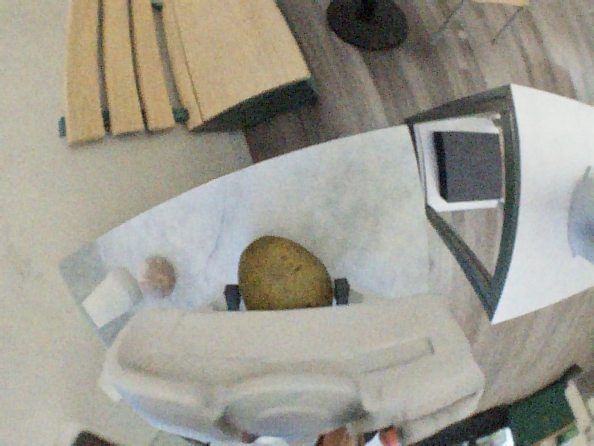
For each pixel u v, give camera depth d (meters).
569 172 0.119
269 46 0.519
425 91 0.757
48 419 0.121
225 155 0.942
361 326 0.109
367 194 0.173
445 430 1.475
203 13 0.498
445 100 0.733
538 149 0.145
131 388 0.060
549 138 0.126
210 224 0.228
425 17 0.556
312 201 0.189
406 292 0.192
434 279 1.082
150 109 0.489
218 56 0.567
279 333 0.110
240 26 0.504
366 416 0.072
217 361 0.094
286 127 1.037
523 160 0.165
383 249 0.185
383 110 0.868
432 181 0.789
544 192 0.160
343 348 0.096
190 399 0.061
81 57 0.244
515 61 0.422
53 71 0.213
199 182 0.763
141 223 0.264
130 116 0.425
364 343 0.097
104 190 0.414
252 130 1.089
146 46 0.441
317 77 0.894
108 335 0.326
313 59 0.858
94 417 0.220
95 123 0.328
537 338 0.870
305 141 1.039
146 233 0.268
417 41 0.647
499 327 1.010
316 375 0.071
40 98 0.204
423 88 0.753
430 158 0.758
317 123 0.988
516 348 0.990
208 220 0.227
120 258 0.318
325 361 0.093
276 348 0.100
